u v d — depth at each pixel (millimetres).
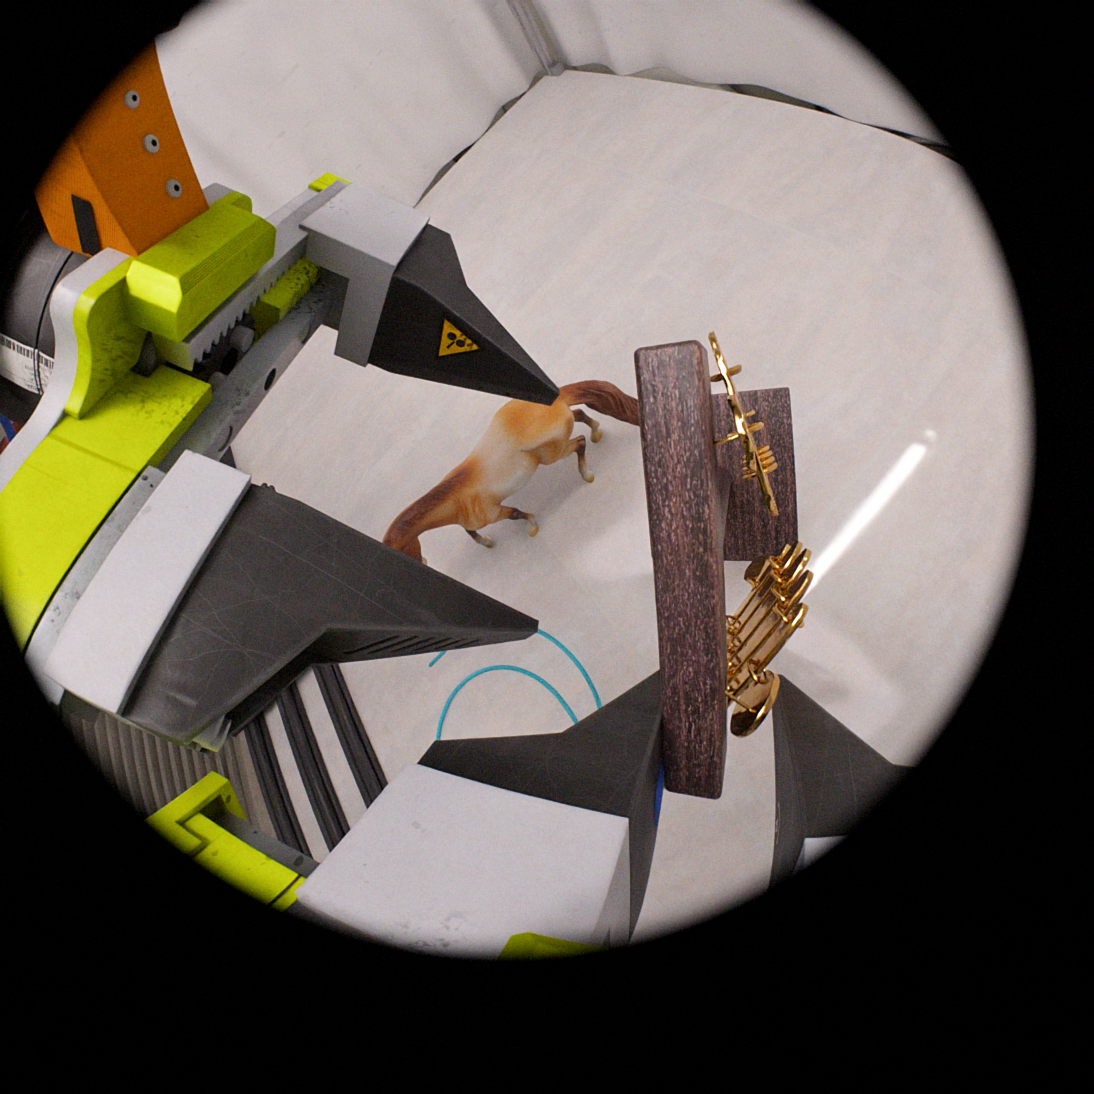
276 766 462
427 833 59
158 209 77
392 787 68
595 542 394
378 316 135
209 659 55
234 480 69
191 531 62
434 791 66
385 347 142
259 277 101
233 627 59
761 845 252
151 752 1049
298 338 116
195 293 77
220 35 491
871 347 338
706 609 81
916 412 305
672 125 544
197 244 80
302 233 117
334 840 378
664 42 551
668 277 461
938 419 296
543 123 686
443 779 68
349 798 411
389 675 444
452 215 705
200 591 60
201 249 79
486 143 745
